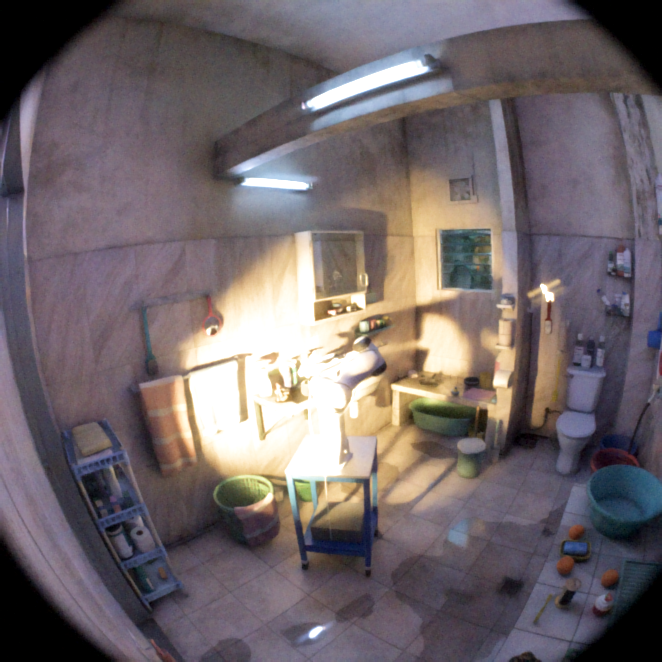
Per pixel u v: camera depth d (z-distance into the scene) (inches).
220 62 68.09
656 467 47.34
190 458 71.65
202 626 48.91
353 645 46.98
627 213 82.30
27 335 34.63
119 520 46.87
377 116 46.18
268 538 74.87
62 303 52.04
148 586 51.01
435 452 116.72
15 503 6.40
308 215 97.92
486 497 88.63
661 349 58.74
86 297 55.94
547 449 106.71
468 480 98.20
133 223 61.91
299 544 66.51
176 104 63.01
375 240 121.08
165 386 67.22
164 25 53.36
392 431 134.77
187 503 75.74
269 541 77.93
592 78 24.19
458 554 69.03
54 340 51.23
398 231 131.78
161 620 47.91
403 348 140.97
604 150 81.80
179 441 70.51
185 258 72.04
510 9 52.54
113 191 57.12
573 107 84.12
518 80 30.21
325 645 47.14
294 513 64.57
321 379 65.10
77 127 47.18
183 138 66.55
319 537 68.28
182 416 69.78
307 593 61.14
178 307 72.12
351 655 44.54
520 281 97.86
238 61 71.76
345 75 45.77
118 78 50.43
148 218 64.30
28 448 12.52
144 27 49.81
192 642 44.13
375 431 132.58
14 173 23.98
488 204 116.16
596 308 96.50
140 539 51.29
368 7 60.48
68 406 53.85
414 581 62.80
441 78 36.47
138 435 66.29
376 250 122.00
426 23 66.55
